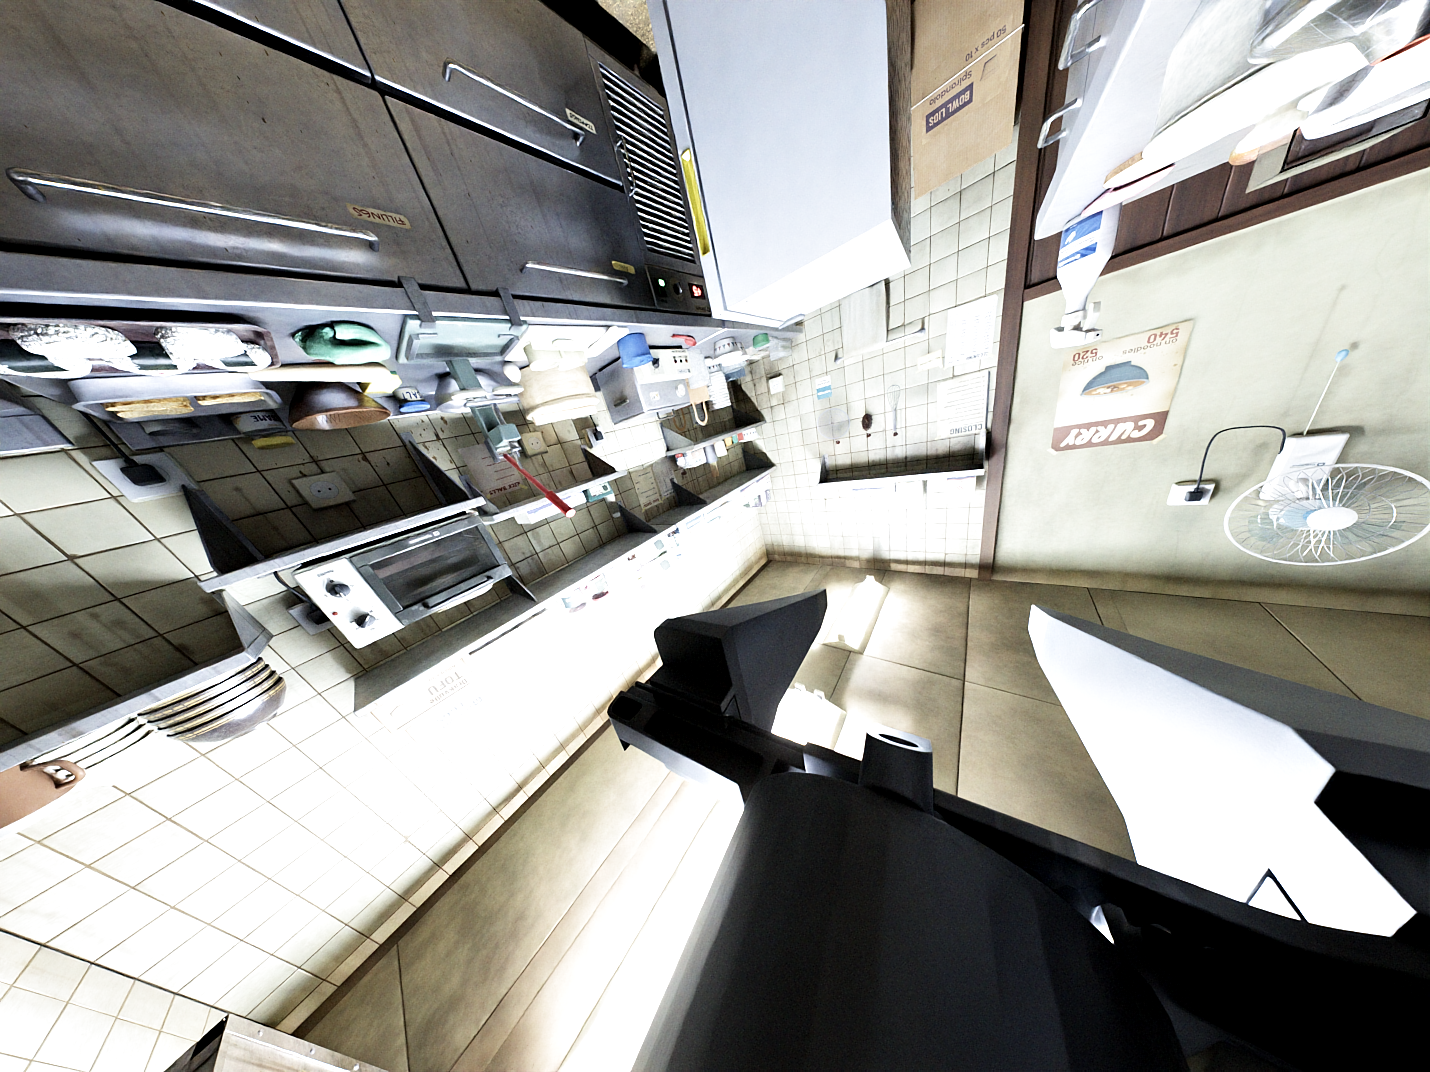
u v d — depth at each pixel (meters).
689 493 1.805
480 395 0.734
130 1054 0.633
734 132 0.686
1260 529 1.072
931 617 1.659
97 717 0.546
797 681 1.513
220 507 0.746
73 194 0.368
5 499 0.580
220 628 0.756
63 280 0.354
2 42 0.338
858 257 0.761
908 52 0.750
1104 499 1.396
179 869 0.734
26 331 0.365
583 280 0.835
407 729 0.869
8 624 0.588
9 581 0.586
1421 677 0.932
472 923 0.995
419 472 1.009
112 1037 0.628
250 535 0.780
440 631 1.075
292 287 0.470
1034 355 1.329
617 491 1.574
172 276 0.401
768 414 2.167
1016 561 1.694
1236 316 1.032
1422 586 1.049
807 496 2.271
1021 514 1.592
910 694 1.302
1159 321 1.119
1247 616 1.230
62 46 0.359
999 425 1.476
